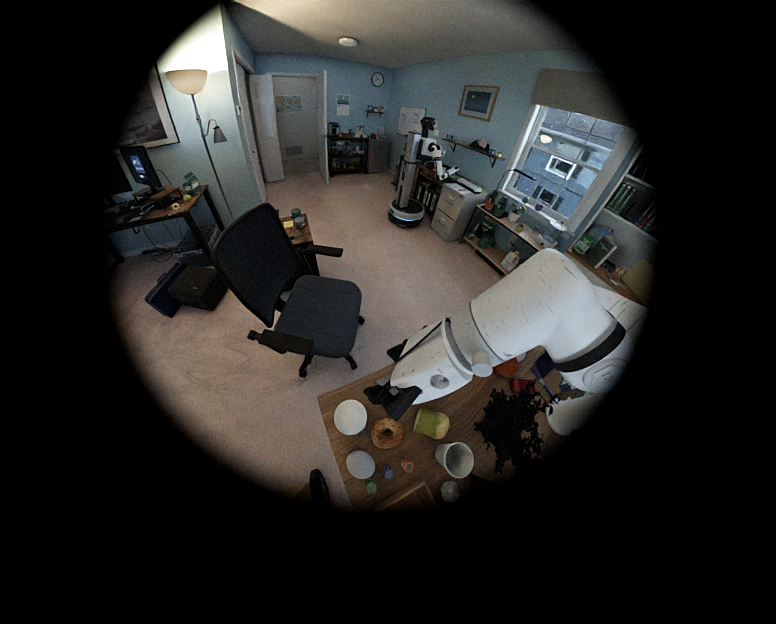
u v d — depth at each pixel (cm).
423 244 230.1
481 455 33.6
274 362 105.2
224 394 81.5
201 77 88.8
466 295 170.7
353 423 30.5
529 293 12.6
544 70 117.3
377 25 144.9
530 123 151.0
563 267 11.2
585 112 102.8
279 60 241.5
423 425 37.3
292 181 352.1
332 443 35.6
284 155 464.5
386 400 17.8
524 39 108.9
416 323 143.6
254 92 233.4
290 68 257.6
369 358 117.7
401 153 385.5
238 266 62.1
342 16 128.6
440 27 131.1
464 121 225.4
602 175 109.9
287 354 111.4
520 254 195.9
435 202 273.0
